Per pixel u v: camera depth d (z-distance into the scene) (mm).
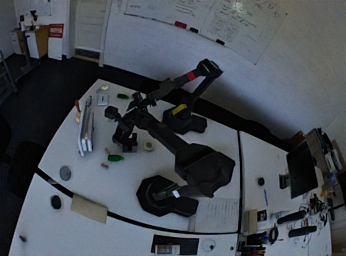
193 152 321
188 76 655
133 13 1400
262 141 1130
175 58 1906
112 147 705
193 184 273
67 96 1559
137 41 1766
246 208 692
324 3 477
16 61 1422
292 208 772
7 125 429
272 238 583
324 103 1565
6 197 477
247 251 473
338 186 1128
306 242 558
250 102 2171
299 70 1421
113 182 600
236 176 849
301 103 1813
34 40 1246
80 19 1538
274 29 1151
